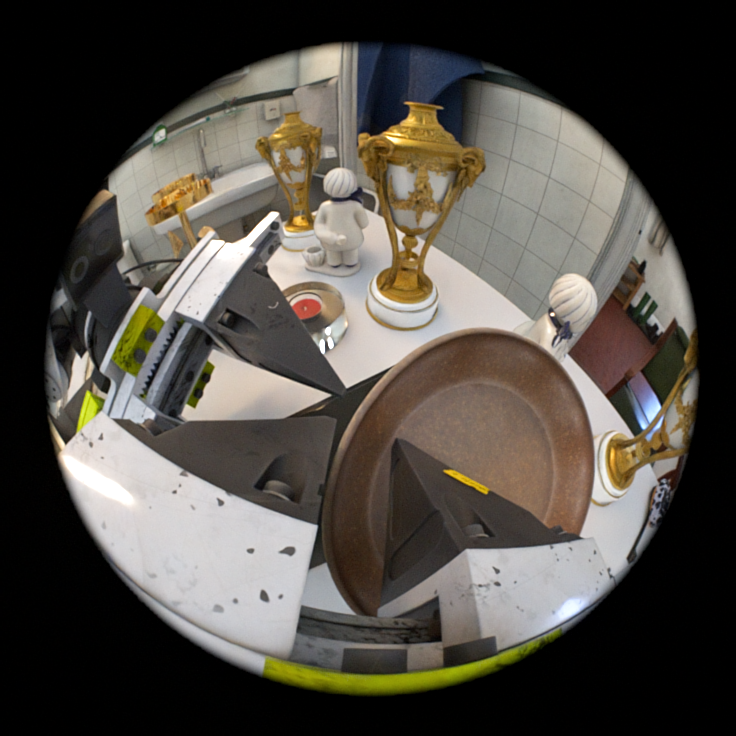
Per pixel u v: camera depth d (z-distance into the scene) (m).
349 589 0.066
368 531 0.089
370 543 0.088
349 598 0.063
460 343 0.102
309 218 0.418
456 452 0.107
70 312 0.085
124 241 0.688
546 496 0.113
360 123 0.460
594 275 0.859
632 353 1.369
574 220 0.384
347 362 0.312
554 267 0.503
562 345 0.187
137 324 0.076
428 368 0.102
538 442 0.120
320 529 0.190
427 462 0.078
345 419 0.250
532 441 0.119
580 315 0.154
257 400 0.281
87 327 0.078
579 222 0.376
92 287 0.063
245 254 0.103
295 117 0.254
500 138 0.385
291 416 0.251
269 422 0.066
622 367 1.284
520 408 0.122
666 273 1.093
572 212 0.376
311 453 0.057
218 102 0.501
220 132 0.665
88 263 0.052
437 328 0.345
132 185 0.534
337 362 0.312
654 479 0.194
